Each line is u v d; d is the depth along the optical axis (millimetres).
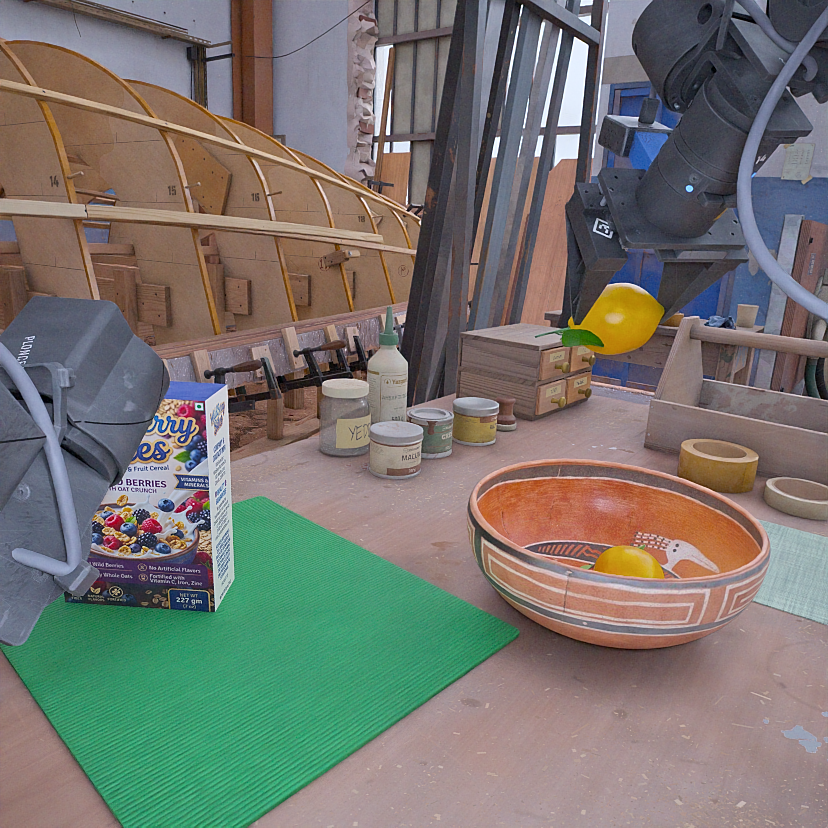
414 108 5855
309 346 2514
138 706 477
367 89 5937
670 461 1067
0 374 263
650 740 471
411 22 5703
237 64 6280
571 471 732
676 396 1178
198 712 474
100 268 3203
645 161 497
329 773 431
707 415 1054
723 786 433
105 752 434
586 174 2430
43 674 504
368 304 3414
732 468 931
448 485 926
